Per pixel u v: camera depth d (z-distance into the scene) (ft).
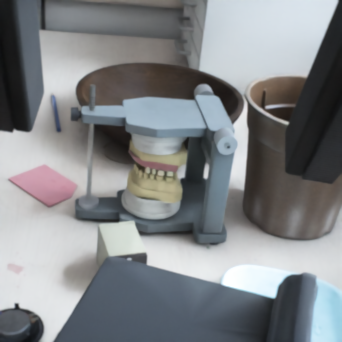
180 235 2.385
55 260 2.181
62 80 3.596
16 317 1.857
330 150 0.203
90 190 2.367
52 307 1.977
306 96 0.203
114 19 4.474
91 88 2.152
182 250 2.304
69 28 4.483
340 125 0.192
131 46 4.232
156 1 4.372
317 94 0.188
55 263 2.167
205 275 2.192
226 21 3.393
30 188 2.555
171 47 4.297
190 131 2.165
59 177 2.653
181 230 2.372
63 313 1.959
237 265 2.259
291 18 3.413
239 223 2.497
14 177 2.617
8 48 0.185
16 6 0.172
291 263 2.302
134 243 2.044
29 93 0.204
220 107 2.322
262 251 2.348
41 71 0.217
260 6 3.364
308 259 2.334
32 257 2.183
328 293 2.104
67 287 2.066
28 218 2.383
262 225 2.452
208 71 3.535
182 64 4.026
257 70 3.555
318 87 0.188
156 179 2.301
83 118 2.178
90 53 4.033
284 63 3.546
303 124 0.201
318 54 0.195
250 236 2.426
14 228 2.319
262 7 3.368
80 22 4.466
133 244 2.039
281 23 3.423
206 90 2.411
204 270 2.215
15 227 2.325
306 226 2.389
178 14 4.492
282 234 2.422
